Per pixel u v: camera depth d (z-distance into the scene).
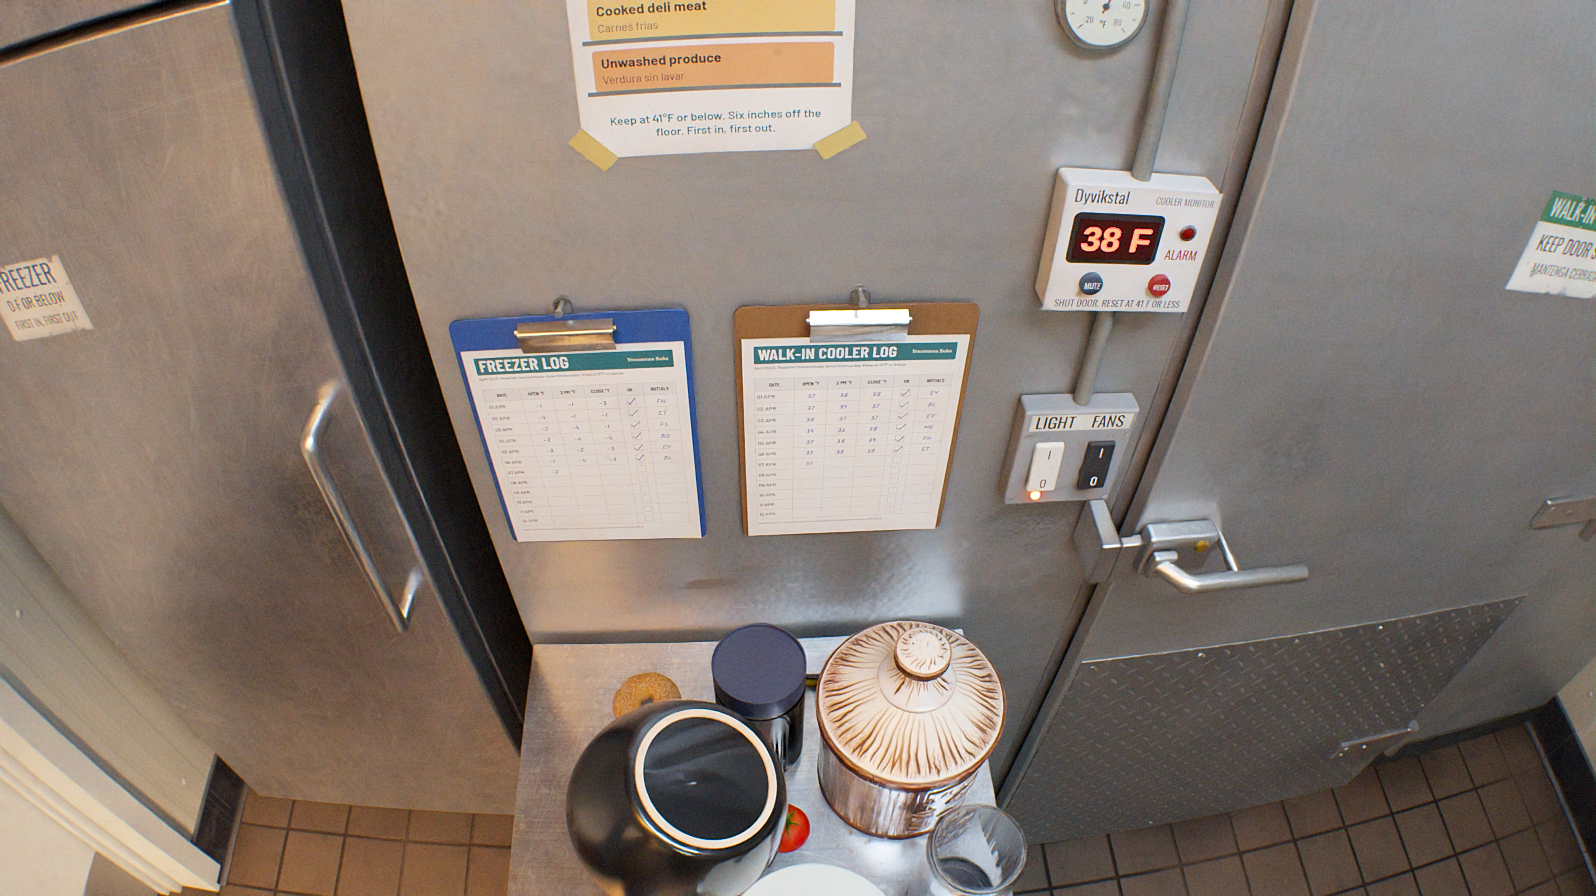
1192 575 0.972
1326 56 0.601
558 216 0.732
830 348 0.841
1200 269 0.800
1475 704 1.712
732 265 0.780
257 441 0.911
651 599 1.115
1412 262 0.749
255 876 1.638
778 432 0.913
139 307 0.766
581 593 1.100
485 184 0.703
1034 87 0.672
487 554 1.356
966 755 0.858
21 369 0.799
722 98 0.667
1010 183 0.735
